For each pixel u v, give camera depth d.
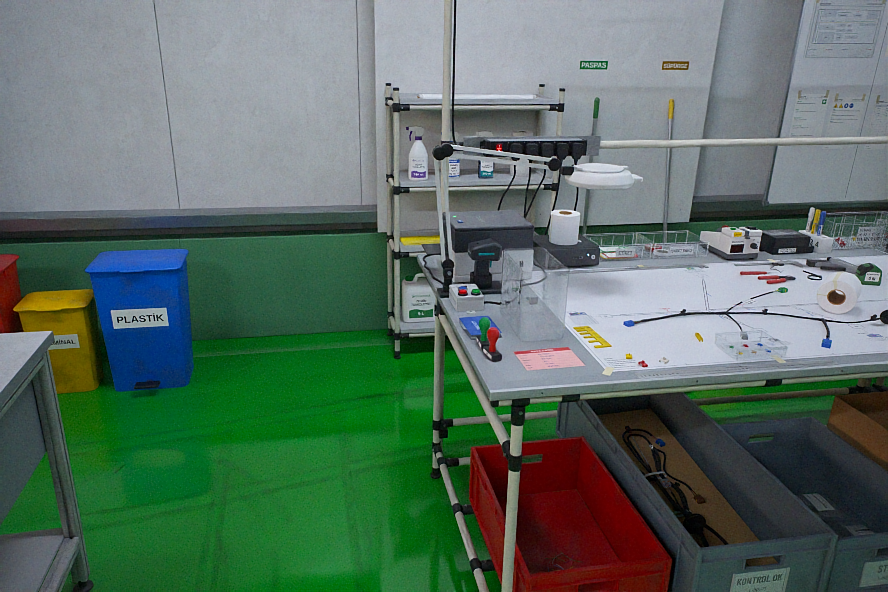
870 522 2.295
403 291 3.777
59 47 3.412
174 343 3.326
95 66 3.468
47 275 3.655
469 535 2.224
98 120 3.554
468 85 3.670
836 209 4.584
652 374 1.623
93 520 2.494
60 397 3.310
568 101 3.804
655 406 2.756
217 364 3.659
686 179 4.105
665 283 2.233
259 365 3.657
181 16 3.463
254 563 2.302
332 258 3.917
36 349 1.829
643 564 1.813
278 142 3.757
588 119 3.862
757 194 4.420
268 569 2.278
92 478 2.723
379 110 3.627
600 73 3.785
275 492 2.654
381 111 3.631
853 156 4.266
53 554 2.025
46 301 3.205
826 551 1.871
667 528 1.941
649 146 2.513
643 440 2.582
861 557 1.969
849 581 1.994
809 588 1.909
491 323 1.854
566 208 4.023
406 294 3.759
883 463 2.325
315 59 3.648
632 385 1.592
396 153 3.375
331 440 2.997
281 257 3.859
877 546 1.959
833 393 2.996
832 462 2.442
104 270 3.123
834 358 1.731
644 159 4.010
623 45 3.756
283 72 3.640
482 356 1.698
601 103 3.844
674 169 4.068
